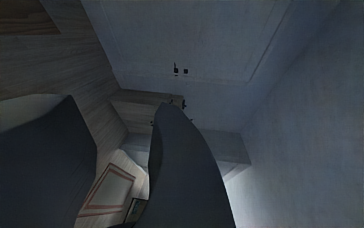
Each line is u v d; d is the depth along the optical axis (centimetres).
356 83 66.1
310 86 92.1
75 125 5.5
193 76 133.4
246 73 123.9
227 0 84.4
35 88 72.7
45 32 22.7
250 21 91.9
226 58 115.2
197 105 168.4
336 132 72.7
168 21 97.5
